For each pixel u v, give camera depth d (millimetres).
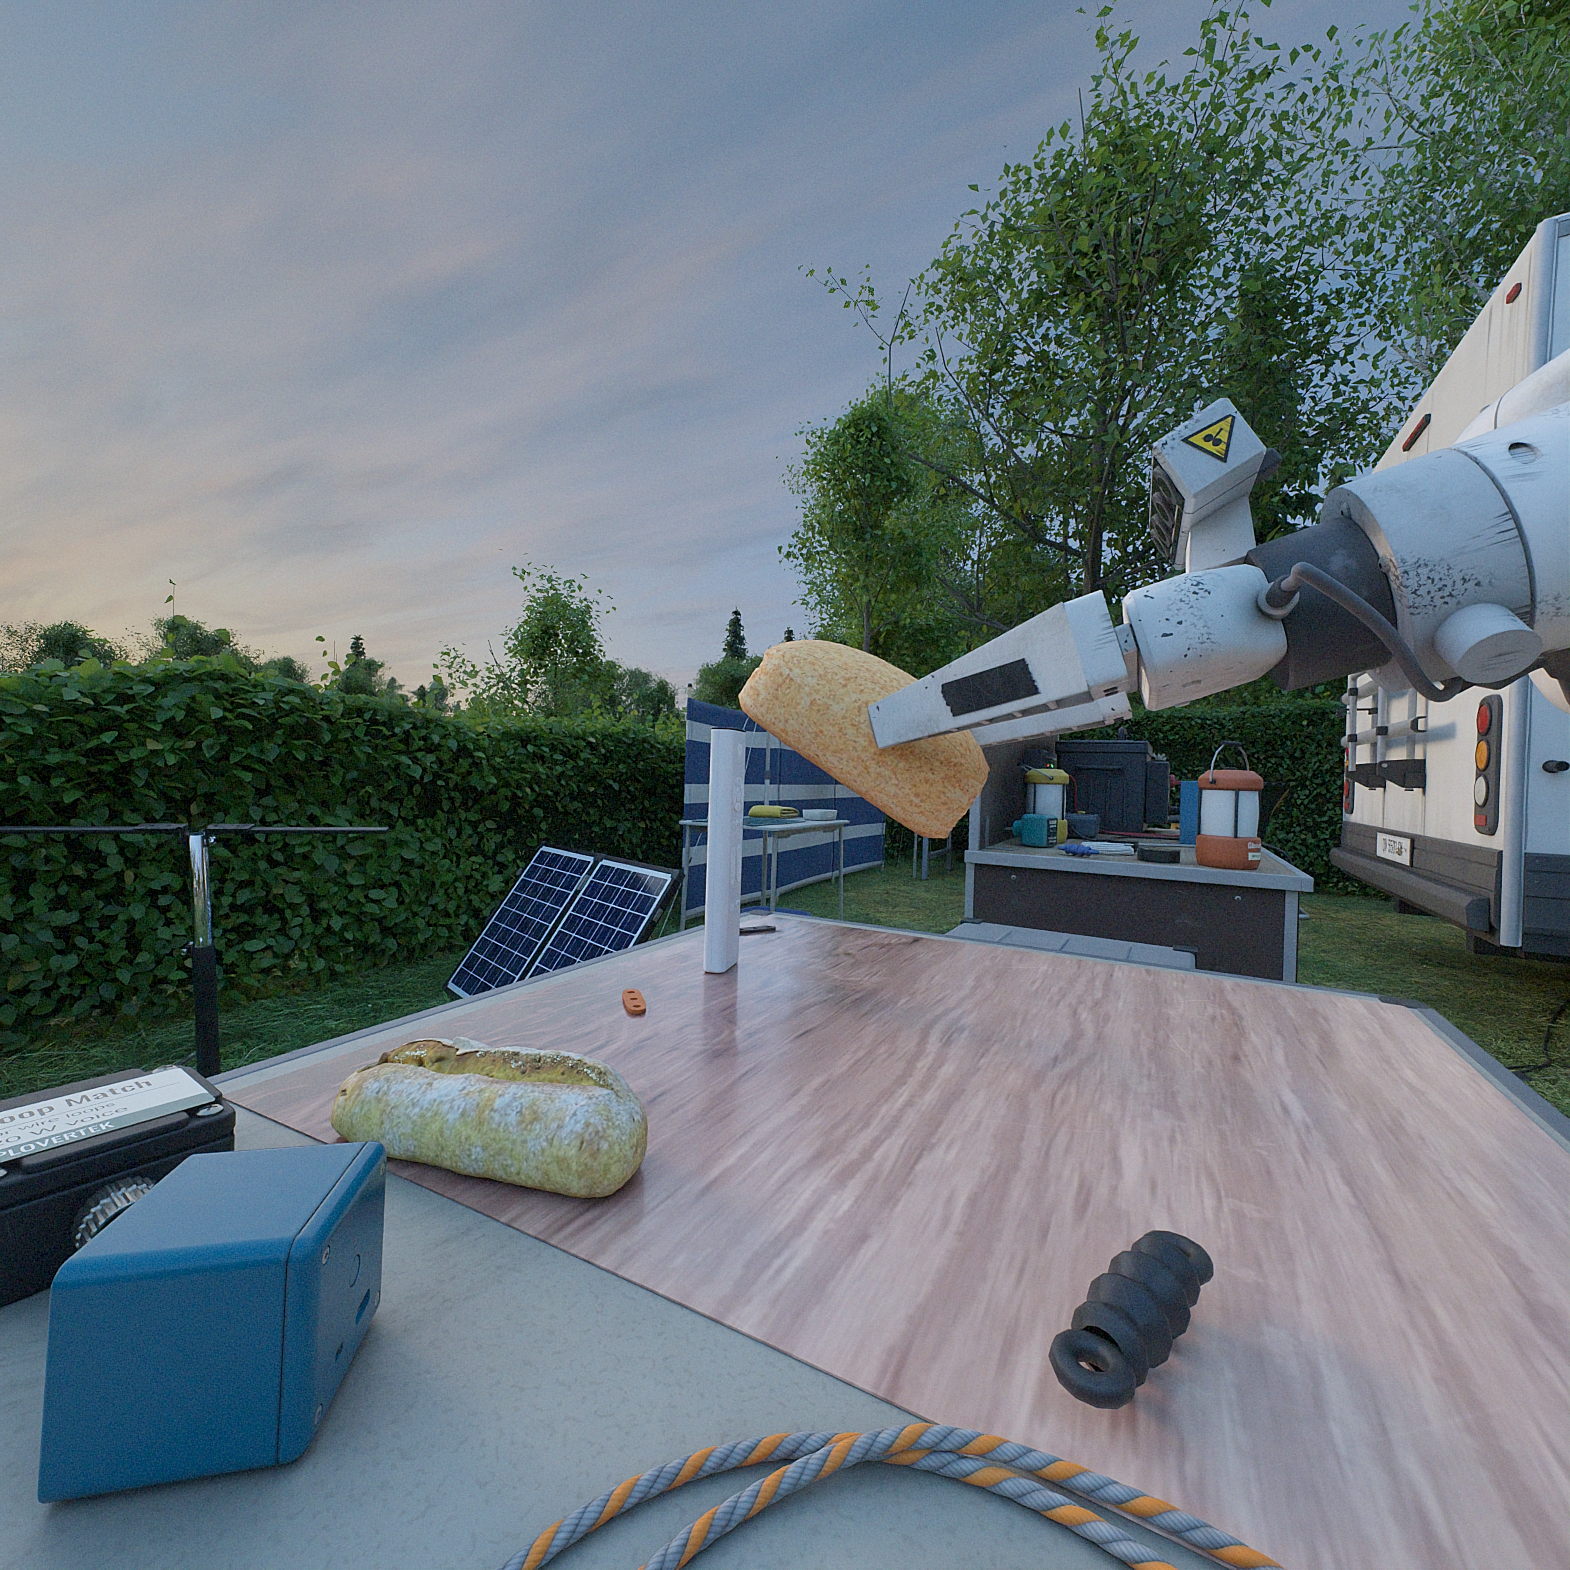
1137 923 1142
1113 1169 271
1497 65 8222
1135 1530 143
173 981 2235
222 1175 173
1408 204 8381
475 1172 246
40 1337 184
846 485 7184
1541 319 2275
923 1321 193
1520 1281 220
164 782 2105
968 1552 138
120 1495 146
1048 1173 266
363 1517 141
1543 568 214
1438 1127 317
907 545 7303
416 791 2930
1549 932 2244
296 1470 150
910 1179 259
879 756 305
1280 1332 195
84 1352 142
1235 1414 169
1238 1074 365
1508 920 2292
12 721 1849
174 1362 145
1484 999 3111
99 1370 142
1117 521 11196
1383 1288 214
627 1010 429
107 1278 143
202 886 1749
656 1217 233
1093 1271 215
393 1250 216
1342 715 3655
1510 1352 192
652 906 2198
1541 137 7961
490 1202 239
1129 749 1797
